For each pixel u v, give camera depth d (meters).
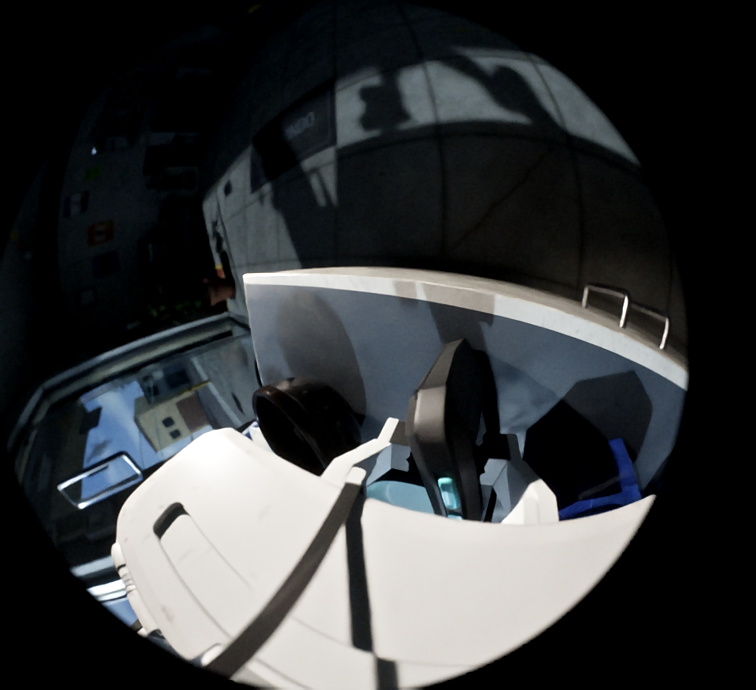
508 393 0.095
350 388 0.188
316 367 0.213
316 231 0.840
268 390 0.155
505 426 0.100
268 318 0.250
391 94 0.360
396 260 0.656
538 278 0.371
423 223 0.546
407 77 0.279
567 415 0.067
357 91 0.413
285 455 0.207
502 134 0.247
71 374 0.661
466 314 0.102
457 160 0.385
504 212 0.371
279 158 0.809
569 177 0.173
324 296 0.172
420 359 0.132
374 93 0.388
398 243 0.628
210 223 1.703
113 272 1.491
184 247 2.257
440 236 0.529
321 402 0.152
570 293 0.309
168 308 1.623
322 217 0.791
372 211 0.641
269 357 0.283
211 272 2.005
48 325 0.708
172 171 1.467
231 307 1.812
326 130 0.586
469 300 0.099
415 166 0.475
